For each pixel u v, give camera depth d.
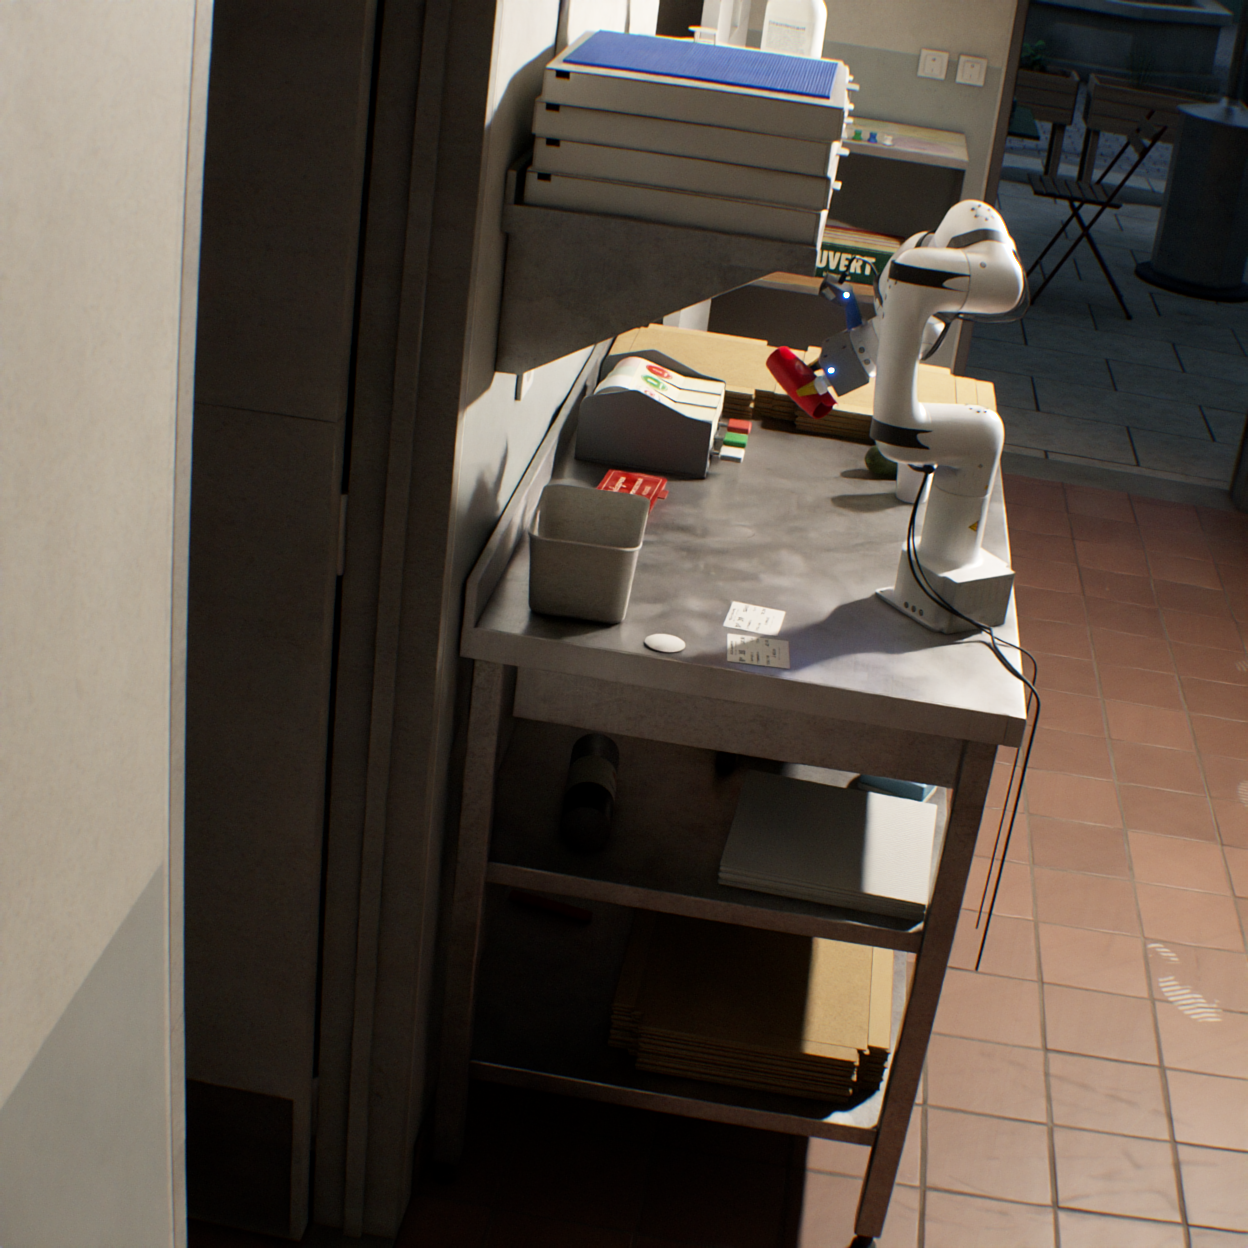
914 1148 3.019
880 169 5.603
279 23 1.969
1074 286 8.235
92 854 1.181
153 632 1.234
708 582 2.630
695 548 2.731
